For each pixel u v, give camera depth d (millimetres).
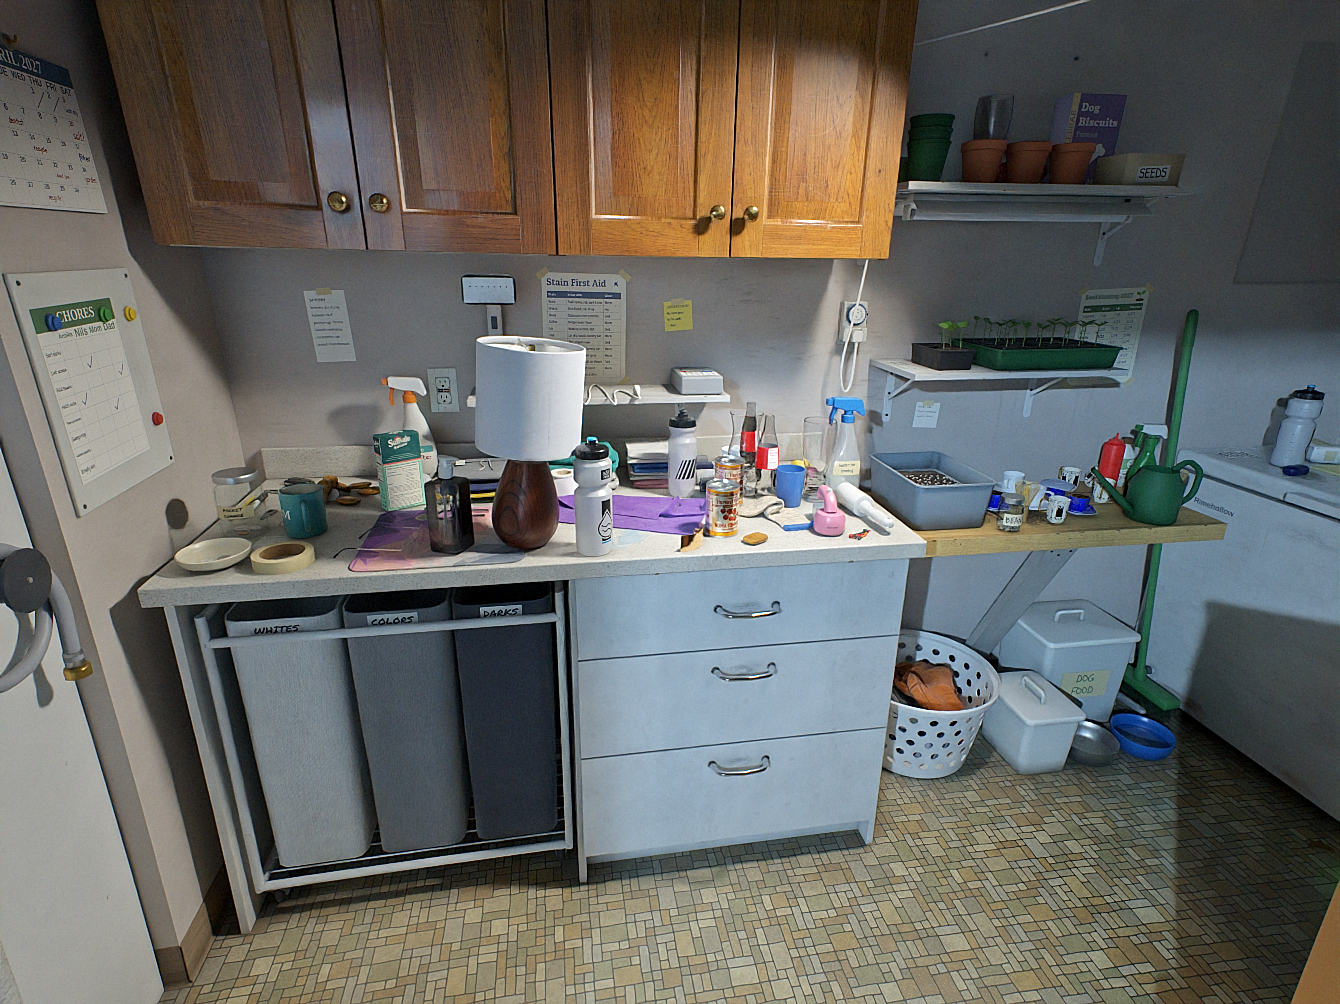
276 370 1783
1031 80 1873
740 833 1738
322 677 1483
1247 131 2024
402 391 1851
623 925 1620
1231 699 2195
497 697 1575
